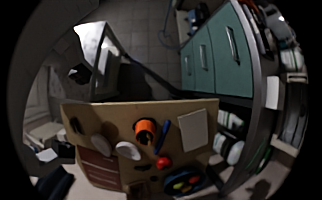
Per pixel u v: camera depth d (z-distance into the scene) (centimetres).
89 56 38.3
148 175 33.1
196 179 29.3
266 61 16.2
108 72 74.6
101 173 30.8
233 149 38.9
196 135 31.9
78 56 5.4
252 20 13.0
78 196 19.3
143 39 96.9
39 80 65.1
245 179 22.9
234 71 28.9
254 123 18.9
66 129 27.9
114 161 30.7
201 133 32.1
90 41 37.3
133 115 30.0
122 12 89.5
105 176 31.2
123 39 94.7
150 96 93.8
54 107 91.6
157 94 104.5
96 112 28.7
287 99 18.0
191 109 31.6
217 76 40.4
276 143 15.1
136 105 29.8
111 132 29.8
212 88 45.4
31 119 44.5
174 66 103.2
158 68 101.9
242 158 20.6
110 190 33.5
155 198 32.0
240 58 24.4
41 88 71.1
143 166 32.3
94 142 26.8
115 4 86.0
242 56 23.2
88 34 36.5
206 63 48.6
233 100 31.8
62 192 13.2
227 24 25.3
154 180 32.9
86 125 28.8
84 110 28.2
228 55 30.6
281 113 15.9
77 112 28.0
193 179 29.4
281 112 15.9
